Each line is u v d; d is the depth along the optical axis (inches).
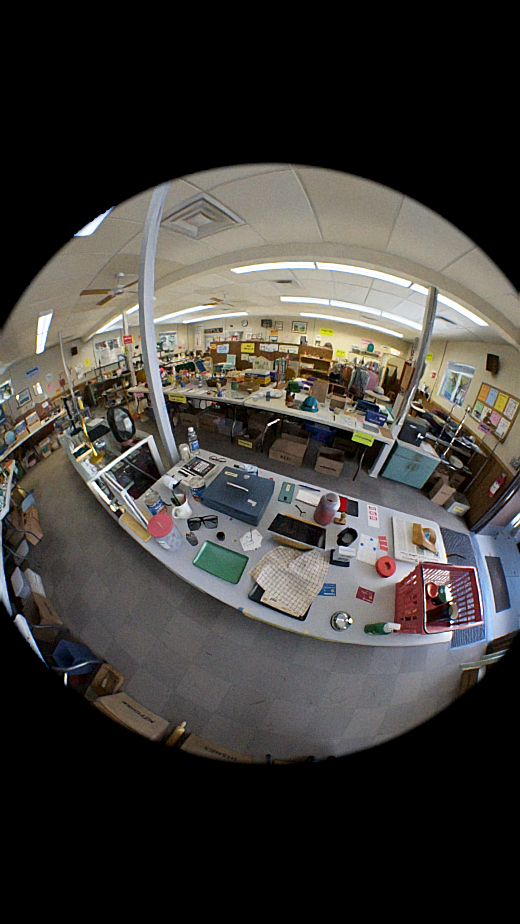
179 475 35.42
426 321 36.82
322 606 19.95
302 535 26.71
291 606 19.91
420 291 37.42
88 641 15.63
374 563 25.02
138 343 203.17
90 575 33.60
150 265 13.66
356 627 16.76
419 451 68.59
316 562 25.13
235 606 19.57
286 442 96.23
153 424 120.20
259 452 98.38
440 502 71.20
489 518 44.75
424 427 65.13
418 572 16.75
